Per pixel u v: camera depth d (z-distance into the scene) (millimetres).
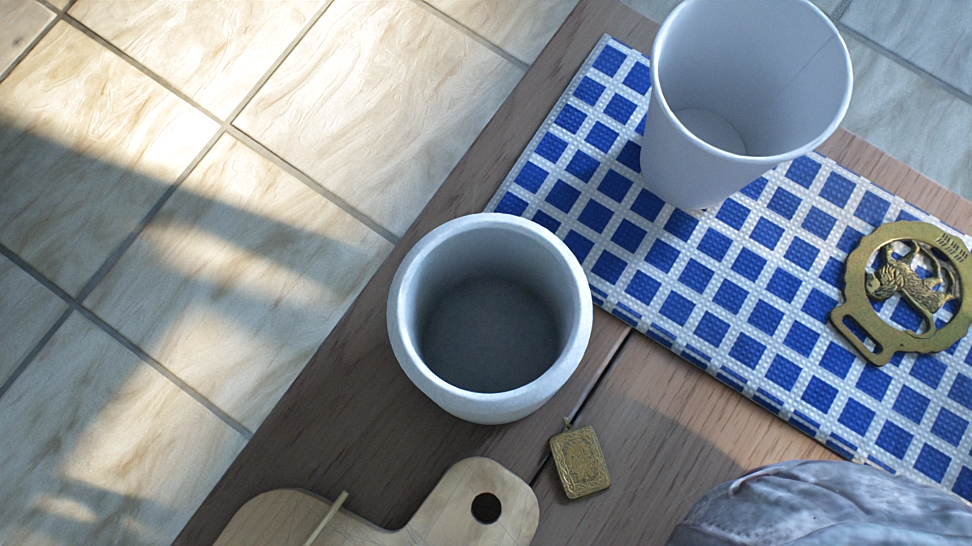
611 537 390
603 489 392
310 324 1190
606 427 403
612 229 427
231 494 396
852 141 443
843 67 333
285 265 1214
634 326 413
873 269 420
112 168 1257
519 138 445
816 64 352
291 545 374
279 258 1217
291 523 376
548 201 431
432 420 405
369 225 1233
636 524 391
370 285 424
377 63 1301
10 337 1189
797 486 295
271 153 1265
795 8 344
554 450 396
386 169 1253
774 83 385
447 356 405
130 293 1205
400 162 1256
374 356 414
